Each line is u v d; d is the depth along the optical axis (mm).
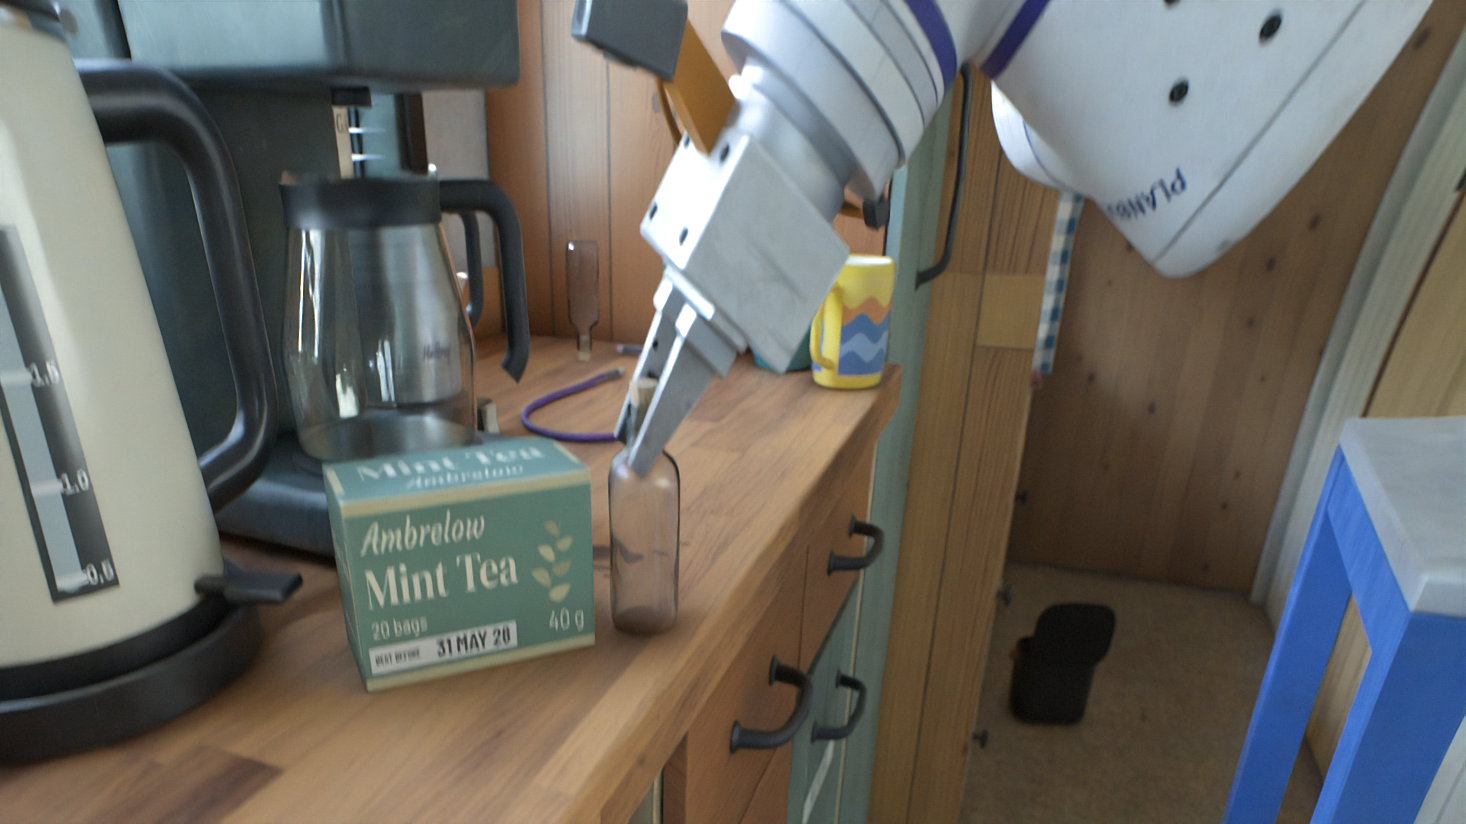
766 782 831
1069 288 2984
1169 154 383
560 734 418
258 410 508
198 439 584
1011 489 1459
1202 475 3030
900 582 1583
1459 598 510
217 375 584
